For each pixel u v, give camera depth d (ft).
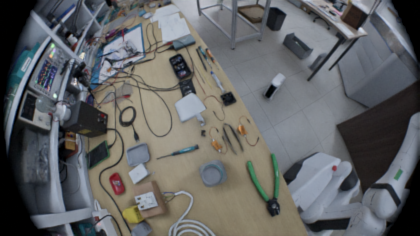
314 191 1.917
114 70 1.717
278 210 0.931
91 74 1.772
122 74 1.689
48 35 0.770
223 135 1.266
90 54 2.005
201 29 5.592
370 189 0.553
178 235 0.908
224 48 4.969
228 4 6.572
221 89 1.448
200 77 1.527
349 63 3.574
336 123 3.533
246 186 1.080
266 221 0.934
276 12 4.936
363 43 2.573
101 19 2.841
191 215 1.008
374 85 2.503
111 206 1.030
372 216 0.354
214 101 1.401
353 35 1.884
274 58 4.652
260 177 1.098
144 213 0.937
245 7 6.197
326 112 3.714
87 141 1.338
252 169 1.100
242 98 4.108
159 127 1.340
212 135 1.274
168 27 2.014
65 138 1.051
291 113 3.813
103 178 1.154
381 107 1.639
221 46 5.025
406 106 0.894
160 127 1.339
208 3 6.777
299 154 3.345
